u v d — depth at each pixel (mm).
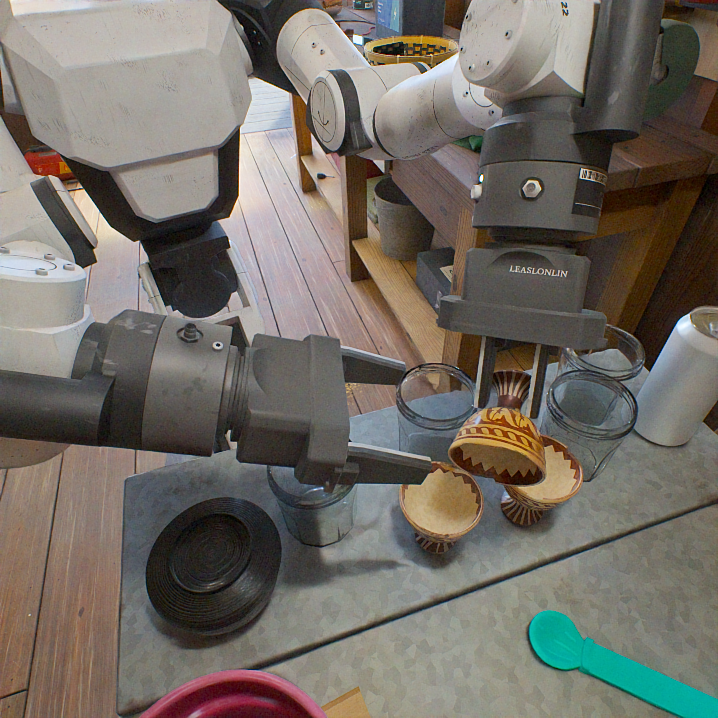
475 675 394
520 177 319
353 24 2165
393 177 1434
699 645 405
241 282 870
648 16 274
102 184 650
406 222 1866
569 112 309
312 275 2335
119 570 1328
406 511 418
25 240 443
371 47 1504
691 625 416
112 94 565
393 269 1964
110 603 1266
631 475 523
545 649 399
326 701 384
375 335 2006
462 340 1238
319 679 395
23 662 1173
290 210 2824
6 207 448
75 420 246
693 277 1354
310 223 2706
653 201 1160
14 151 516
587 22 301
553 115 308
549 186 313
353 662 403
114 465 1576
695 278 1349
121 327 283
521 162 317
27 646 1198
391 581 449
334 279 2306
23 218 450
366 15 2317
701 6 998
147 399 276
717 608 426
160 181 667
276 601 439
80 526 1425
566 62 301
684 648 404
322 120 535
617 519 488
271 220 2743
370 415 593
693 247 1333
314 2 629
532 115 314
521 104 325
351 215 2055
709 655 400
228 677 285
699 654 401
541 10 285
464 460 402
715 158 1036
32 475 1557
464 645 410
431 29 1788
